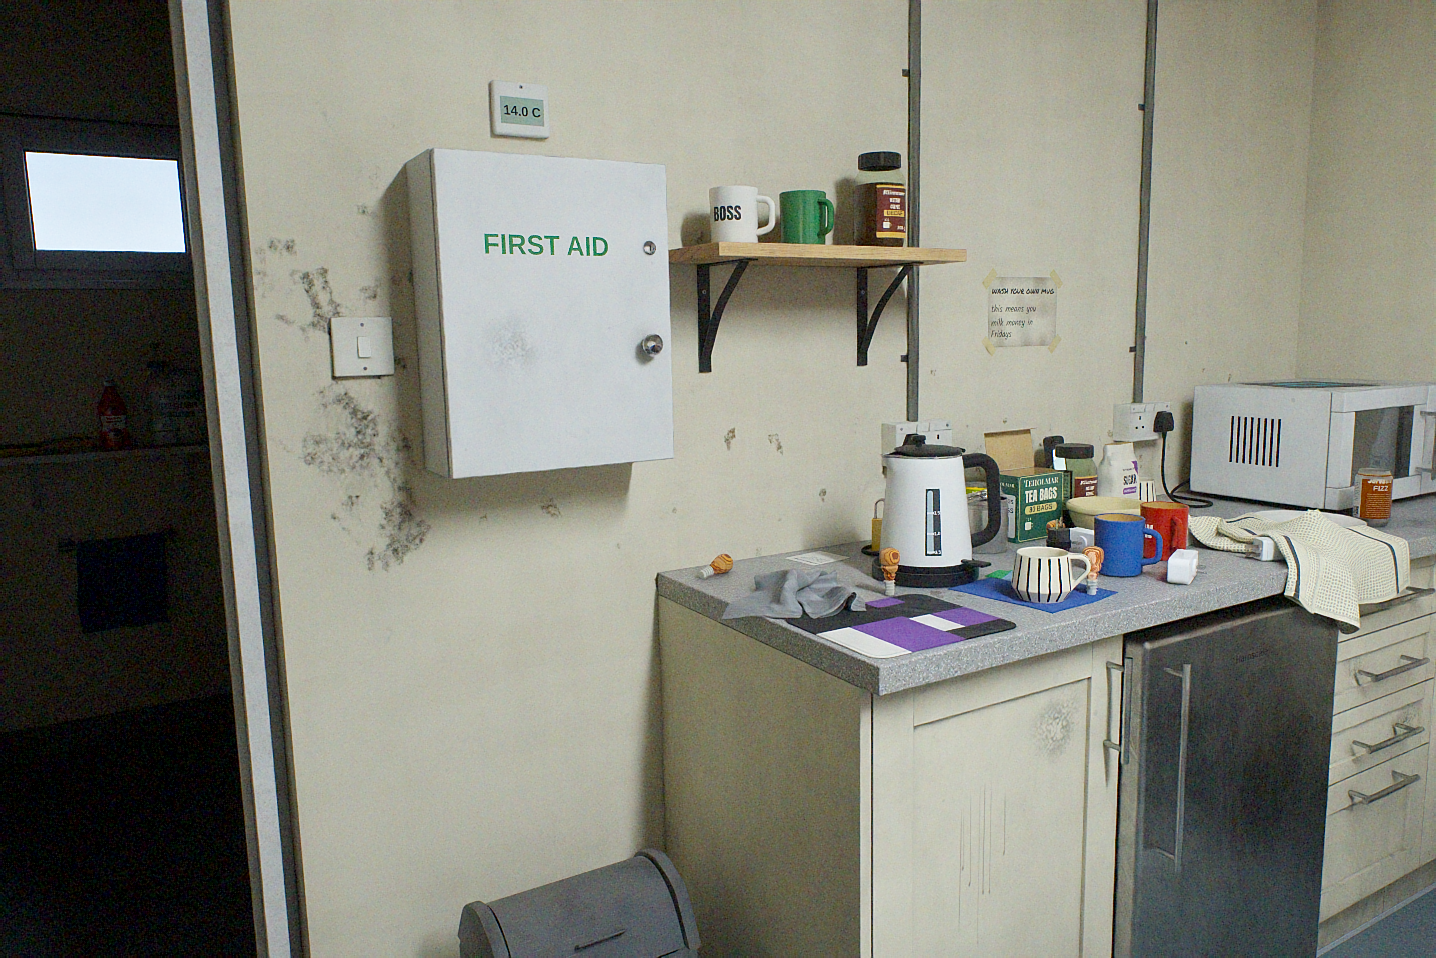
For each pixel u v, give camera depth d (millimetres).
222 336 1411
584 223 1506
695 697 1722
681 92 1729
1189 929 1702
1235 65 2485
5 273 3248
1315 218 2681
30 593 3257
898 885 1396
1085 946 1627
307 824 1545
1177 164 2414
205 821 2843
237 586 1457
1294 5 2579
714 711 1669
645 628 1810
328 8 1434
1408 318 2511
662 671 1824
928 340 2075
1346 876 2056
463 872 1683
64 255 3305
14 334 3160
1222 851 1727
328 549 1516
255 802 1503
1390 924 2253
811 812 1446
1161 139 2375
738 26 1771
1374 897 2248
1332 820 2002
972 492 1967
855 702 1332
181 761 3252
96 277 3375
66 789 3064
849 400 1988
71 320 3232
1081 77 2217
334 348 1478
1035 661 1490
